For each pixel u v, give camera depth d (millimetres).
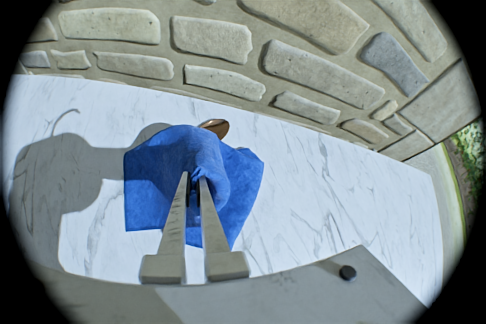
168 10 232
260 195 241
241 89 394
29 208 127
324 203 264
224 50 303
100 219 166
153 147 191
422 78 251
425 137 424
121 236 167
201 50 304
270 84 374
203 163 132
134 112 242
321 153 311
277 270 199
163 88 408
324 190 275
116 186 190
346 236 247
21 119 163
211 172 129
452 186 2260
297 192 259
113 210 176
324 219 251
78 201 164
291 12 221
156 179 191
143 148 196
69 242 137
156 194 190
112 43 280
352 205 279
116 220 173
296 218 240
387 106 356
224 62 334
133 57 317
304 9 212
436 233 334
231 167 235
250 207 216
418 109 331
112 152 206
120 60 321
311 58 293
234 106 454
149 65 338
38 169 154
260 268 195
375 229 270
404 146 495
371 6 176
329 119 444
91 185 179
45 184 152
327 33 241
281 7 216
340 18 210
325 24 227
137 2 208
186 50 305
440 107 294
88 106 222
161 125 246
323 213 255
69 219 150
